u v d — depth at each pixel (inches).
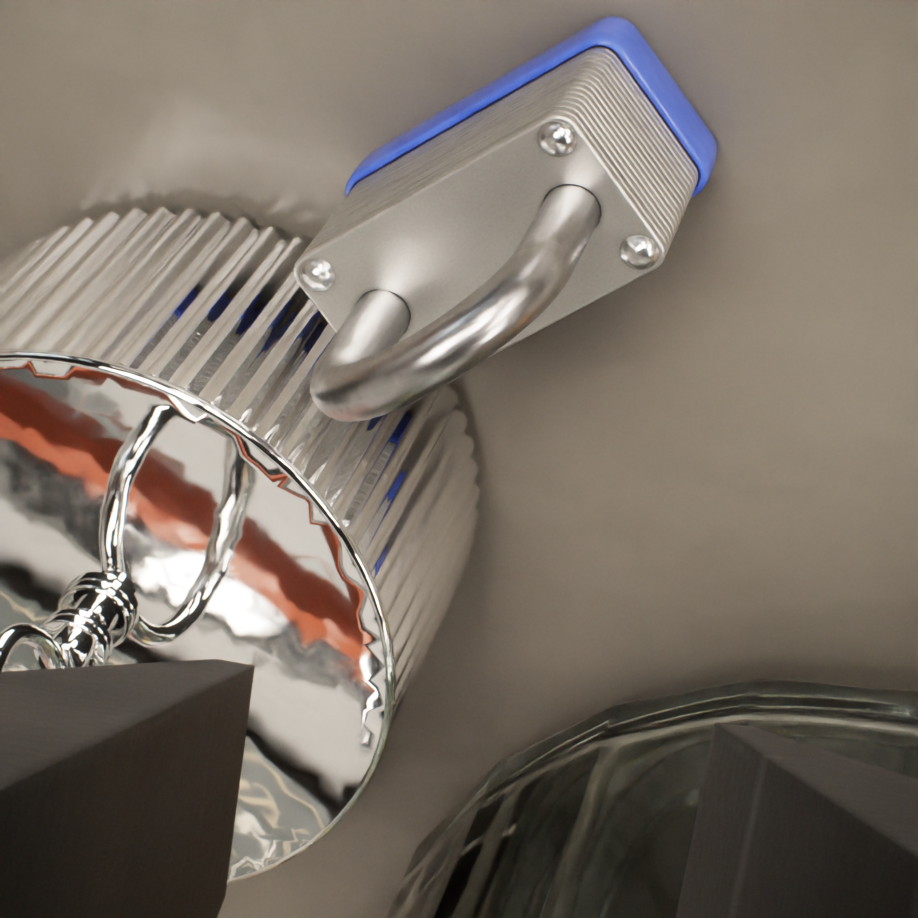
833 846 3.10
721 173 12.69
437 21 12.65
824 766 3.47
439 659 14.45
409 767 14.86
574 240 10.89
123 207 13.55
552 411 13.54
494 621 14.25
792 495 13.45
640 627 14.05
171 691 3.39
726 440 13.39
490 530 13.97
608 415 13.48
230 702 3.68
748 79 12.42
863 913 2.93
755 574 13.73
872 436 13.18
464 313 10.44
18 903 2.60
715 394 13.28
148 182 13.44
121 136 13.35
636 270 11.44
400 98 12.89
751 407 13.26
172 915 3.50
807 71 12.33
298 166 13.20
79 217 13.64
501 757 14.68
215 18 12.91
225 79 13.06
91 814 2.88
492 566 14.08
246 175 13.29
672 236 11.56
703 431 13.39
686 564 13.79
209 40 12.98
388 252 11.68
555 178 11.32
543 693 14.40
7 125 13.47
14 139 13.50
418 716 14.67
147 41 13.06
